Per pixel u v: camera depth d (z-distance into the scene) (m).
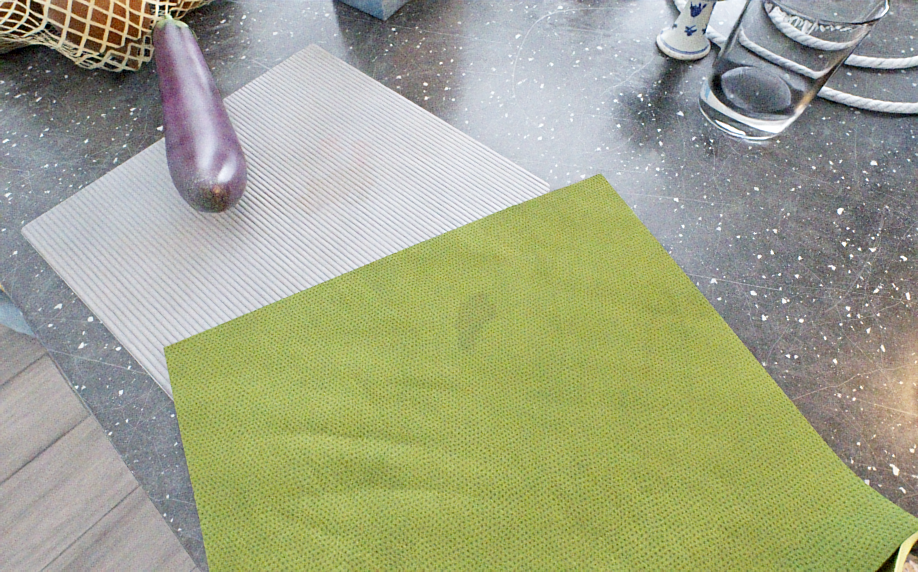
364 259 0.301
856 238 0.313
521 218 0.316
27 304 0.286
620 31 0.423
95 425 1.131
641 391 0.261
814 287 0.295
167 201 0.323
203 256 0.301
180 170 0.275
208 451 0.242
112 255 0.301
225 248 0.304
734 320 0.283
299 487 0.235
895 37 0.421
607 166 0.344
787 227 0.318
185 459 0.243
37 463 1.088
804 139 0.358
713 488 0.236
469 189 0.329
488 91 0.383
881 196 0.331
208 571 0.219
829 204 0.327
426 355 0.269
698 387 0.262
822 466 0.242
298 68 0.392
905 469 0.242
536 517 0.230
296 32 0.420
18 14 0.381
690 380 0.264
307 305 0.283
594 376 0.265
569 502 0.233
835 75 0.395
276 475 0.236
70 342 0.274
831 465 0.242
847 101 0.372
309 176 0.334
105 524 1.028
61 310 0.284
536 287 0.292
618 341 0.275
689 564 0.220
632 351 0.272
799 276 0.299
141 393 0.260
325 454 0.242
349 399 0.255
